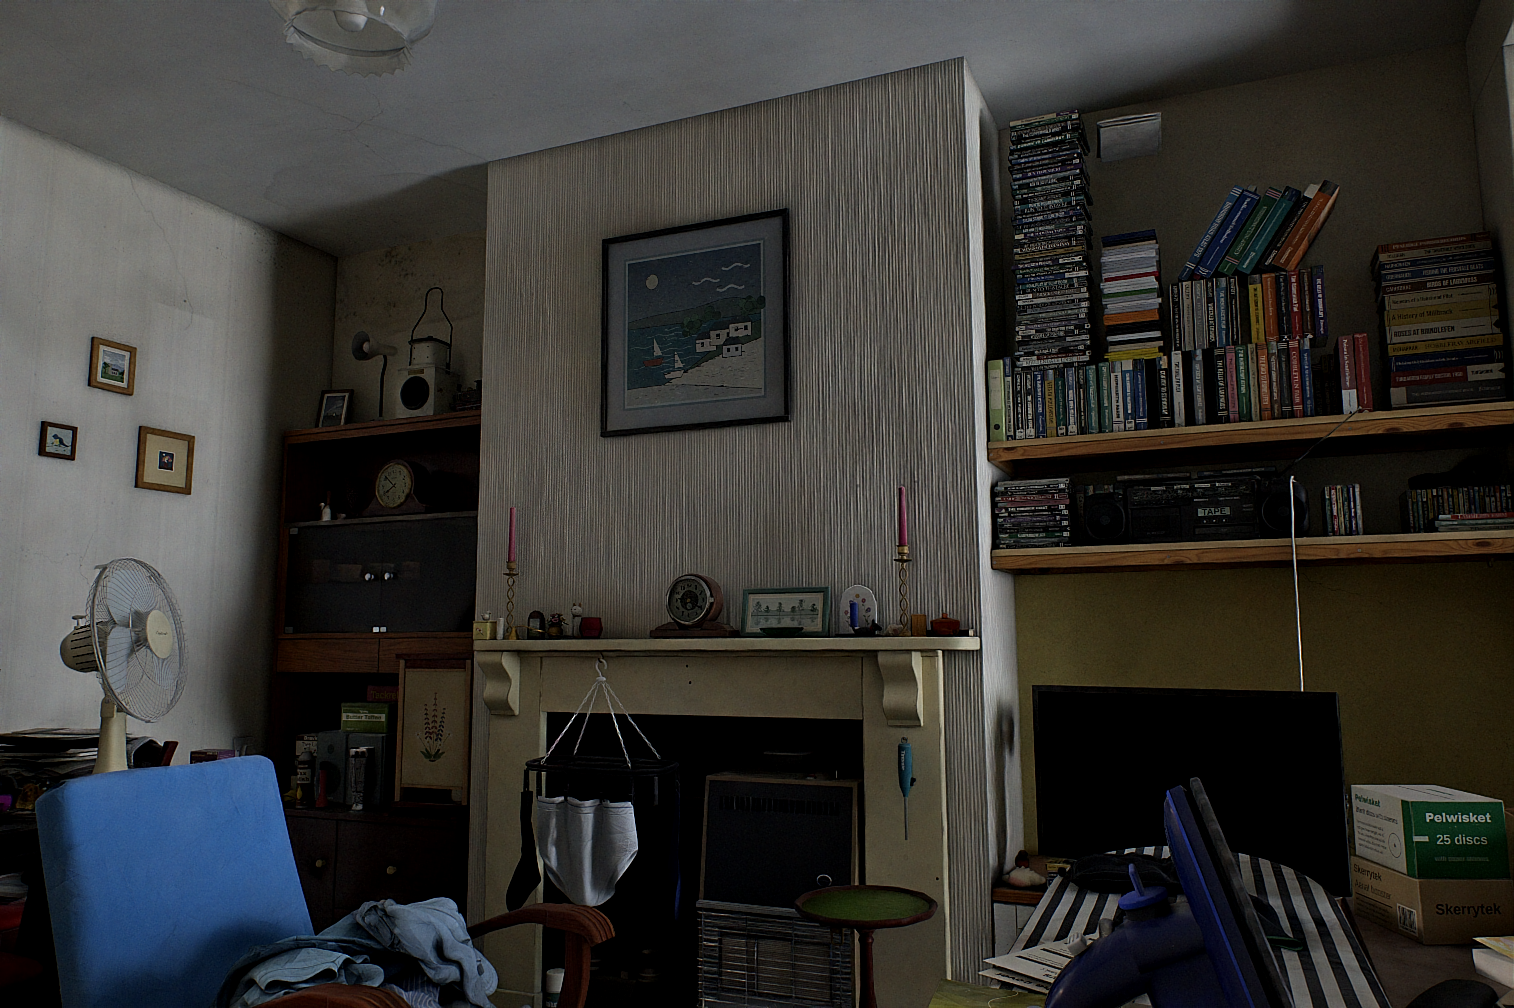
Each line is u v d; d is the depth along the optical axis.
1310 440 2.815
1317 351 2.924
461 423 3.764
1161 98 3.167
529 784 3.029
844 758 3.308
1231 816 2.473
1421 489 2.659
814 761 3.345
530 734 3.191
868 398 2.926
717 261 3.147
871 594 2.824
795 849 2.807
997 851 2.748
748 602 2.939
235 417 3.925
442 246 4.211
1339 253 2.931
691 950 3.373
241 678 3.884
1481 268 2.643
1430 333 2.670
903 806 2.723
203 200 3.853
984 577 2.793
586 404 3.291
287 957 1.853
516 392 3.402
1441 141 2.864
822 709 2.839
